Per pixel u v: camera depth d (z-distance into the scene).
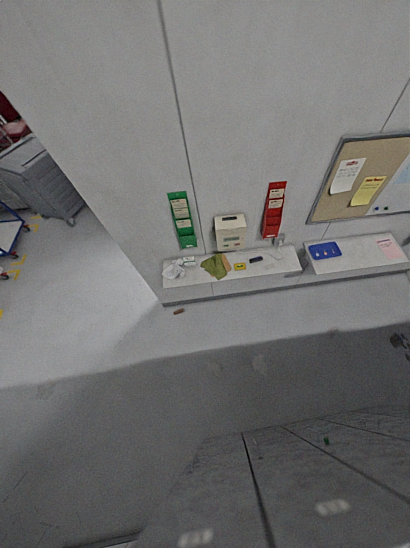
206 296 2.438
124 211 1.258
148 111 0.859
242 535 0.470
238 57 0.763
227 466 0.971
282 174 1.208
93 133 0.895
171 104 0.851
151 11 0.646
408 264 2.542
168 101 0.841
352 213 1.572
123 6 0.630
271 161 1.129
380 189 1.408
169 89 0.810
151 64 0.744
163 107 0.855
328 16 0.712
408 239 2.042
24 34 0.646
